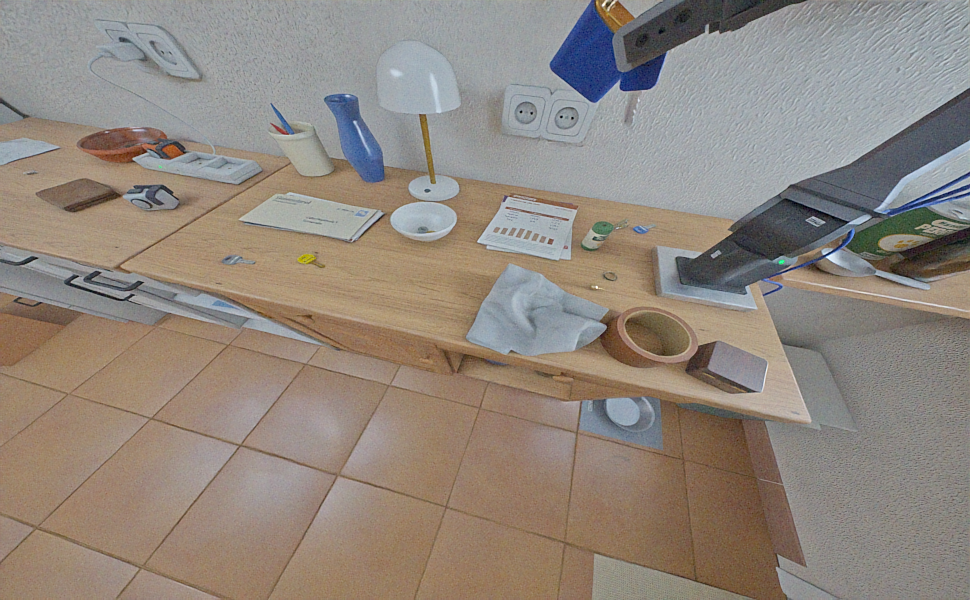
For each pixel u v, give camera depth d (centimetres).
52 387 104.1
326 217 47.8
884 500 65.6
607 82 16.1
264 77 50.1
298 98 52.4
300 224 46.4
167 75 54.6
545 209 52.1
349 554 78.4
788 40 31.1
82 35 50.9
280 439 95.9
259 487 87.3
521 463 93.9
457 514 84.9
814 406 75.3
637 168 49.4
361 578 75.5
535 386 100.7
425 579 75.8
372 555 78.5
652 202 55.3
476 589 75.0
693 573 78.5
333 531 81.4
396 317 36.4
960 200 42.0
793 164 42.8
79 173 58.5
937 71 30.7
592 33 14.1
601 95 17.0
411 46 32.6
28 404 100.1
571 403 107.2
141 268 40.1
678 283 40.0
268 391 106.0
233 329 122.2
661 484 91.6
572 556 79.8
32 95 69.2
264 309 59.8
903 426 66.8
